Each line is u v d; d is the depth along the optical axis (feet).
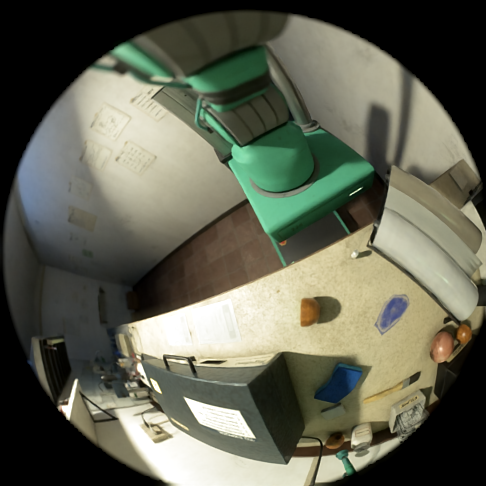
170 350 1.475
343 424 0.345
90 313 4.669
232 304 1.191
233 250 5.023
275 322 0.990
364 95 0.867
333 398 0.510
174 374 0.689
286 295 1.001
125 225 3.981
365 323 0.670
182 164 3.072
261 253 4.501
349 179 0.743
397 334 0.489
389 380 0.355
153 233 4.975
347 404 0.461
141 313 7.790
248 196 1.118
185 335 1.382
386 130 1.203
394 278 0.620
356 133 2.409
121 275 6.792
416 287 0.484
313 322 0.739
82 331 3.471
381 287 0.668
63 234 2.246
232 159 1.337
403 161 1.343
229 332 1.143
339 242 0.892
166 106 0.604
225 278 4.937
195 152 2.894
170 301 6.208
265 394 0.502
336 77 0.942
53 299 2.171
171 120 1.864
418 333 0.358
